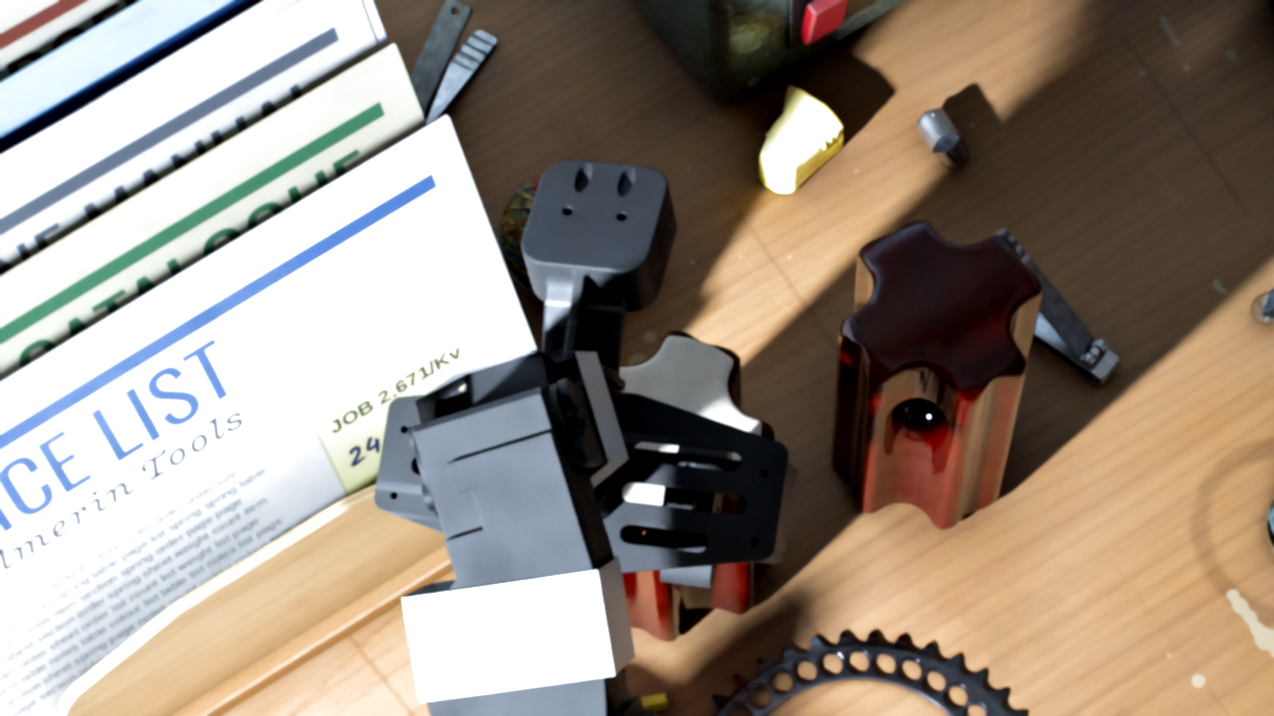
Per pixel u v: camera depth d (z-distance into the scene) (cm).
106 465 105.5
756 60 125.0
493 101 129.2
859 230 125.6
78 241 103.2
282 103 109.3
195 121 107.4
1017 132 127.5
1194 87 128.2
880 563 118.6
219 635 111.6
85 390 102.7
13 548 105.5
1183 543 118.4
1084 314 123.3
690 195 126.6
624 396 95.9
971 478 114.9
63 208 106.4
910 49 129.6
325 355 108.5
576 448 85.3
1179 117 127.5
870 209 126.0
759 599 118.1
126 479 106.6
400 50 130.6
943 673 116.1
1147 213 125.4
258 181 106.3
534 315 124.3
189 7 108.2
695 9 121.8
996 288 107.4
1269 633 116.5
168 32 108.4
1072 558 118.3
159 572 110.7
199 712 115.5
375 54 105.9
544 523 84.3
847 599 117.9
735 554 94.6
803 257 125.1
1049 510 119.3
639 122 128.4
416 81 126.2
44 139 104.0
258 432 109.0
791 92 126.4
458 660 84.8
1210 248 124.5
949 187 126.3
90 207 107.1
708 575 98.8
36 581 107.2
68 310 104.9
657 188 95.0
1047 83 128.6
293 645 116.6
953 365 106.0
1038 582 117.9
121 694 110.4
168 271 106.5
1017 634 116.9
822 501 119.9
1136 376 121.9
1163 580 117.7
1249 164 126.3
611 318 94.3
